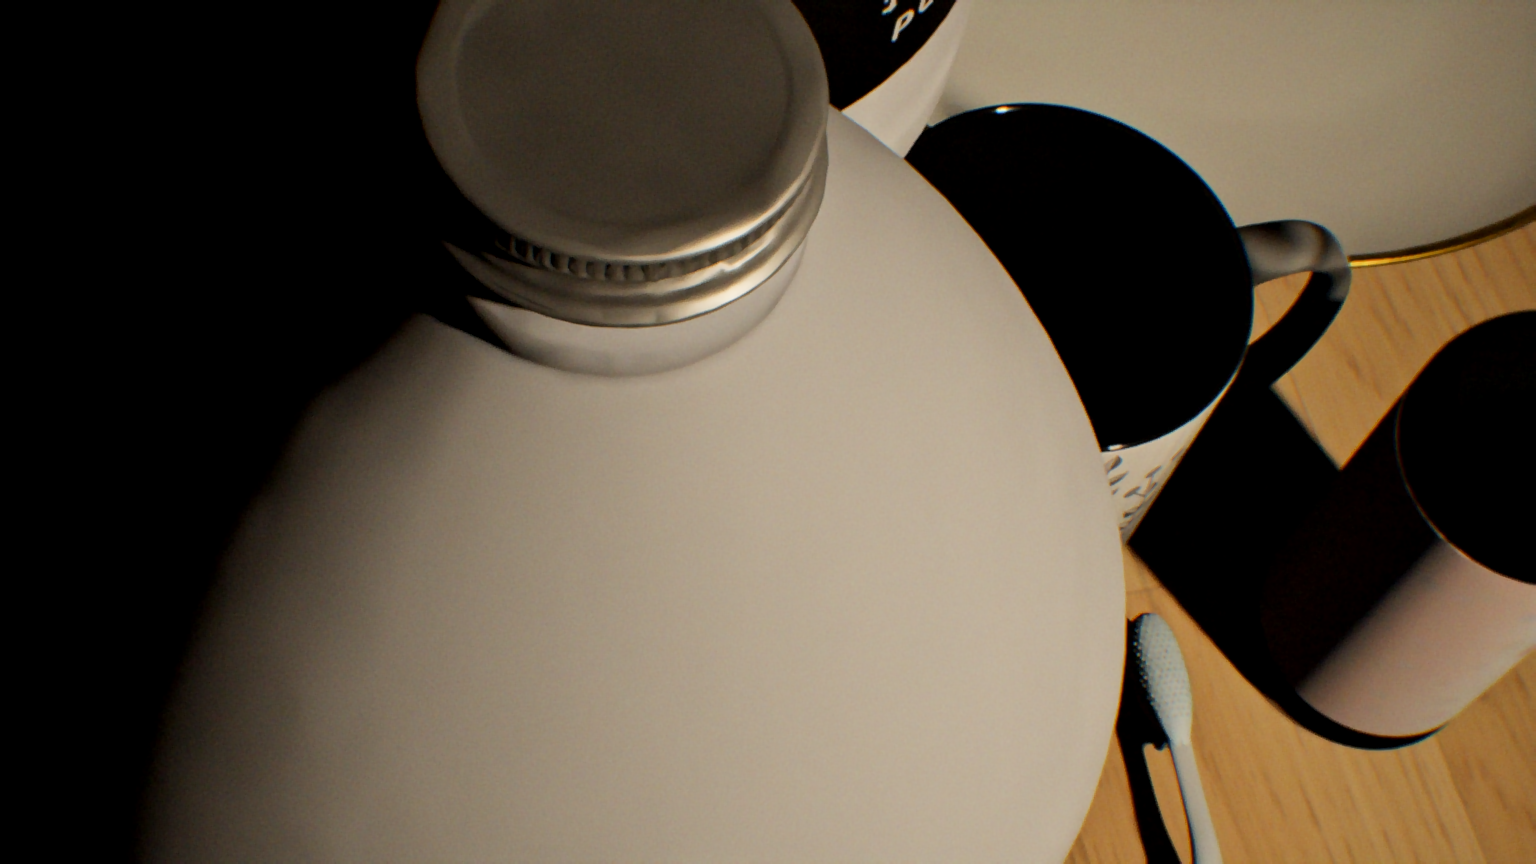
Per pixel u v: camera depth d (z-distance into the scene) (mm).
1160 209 469
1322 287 488
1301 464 542
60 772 265
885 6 368
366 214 298
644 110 205
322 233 292
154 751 251
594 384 216
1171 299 481
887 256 242
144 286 306
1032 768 272
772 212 202
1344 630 468
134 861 259
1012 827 272
